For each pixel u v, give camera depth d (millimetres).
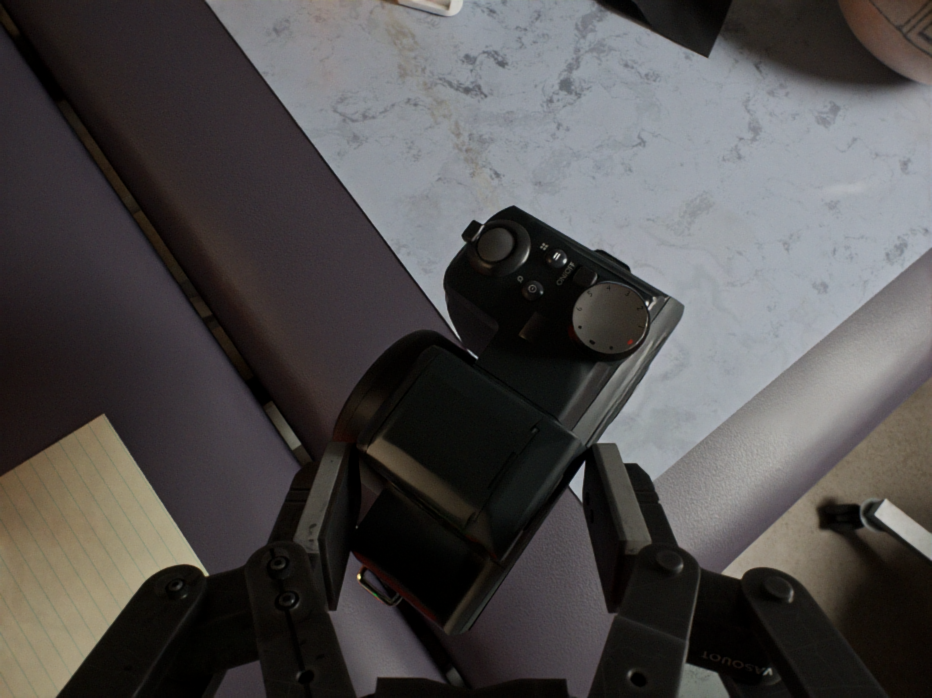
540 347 149
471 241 160
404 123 358
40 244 315
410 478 141
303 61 361
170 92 347
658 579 113
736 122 391
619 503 133
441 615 141
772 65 408
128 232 342
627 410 329
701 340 346
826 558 944
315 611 107
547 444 138
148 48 352
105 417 293
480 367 151
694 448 330
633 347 141
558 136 370
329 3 374
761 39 413
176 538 283
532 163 363
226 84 351
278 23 365
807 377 351
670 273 355
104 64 351
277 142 346
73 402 294
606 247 354
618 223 359
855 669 97
